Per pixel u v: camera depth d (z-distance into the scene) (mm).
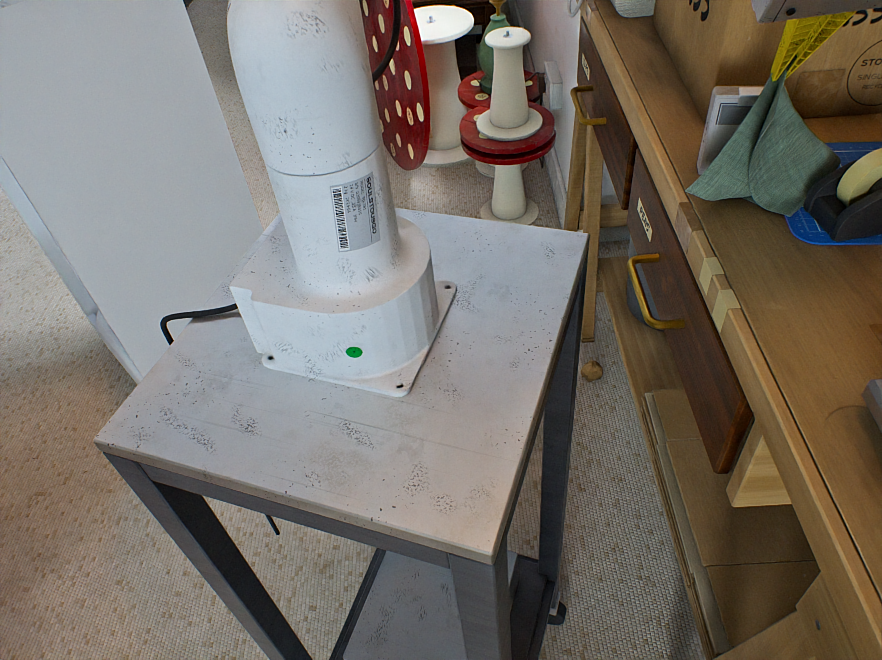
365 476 458
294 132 388
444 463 459
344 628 1082
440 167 2382
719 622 967
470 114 1985
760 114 623
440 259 613
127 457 504
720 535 1040
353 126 398
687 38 837
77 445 1657
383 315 475
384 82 2262
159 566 1409
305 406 506
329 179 413
